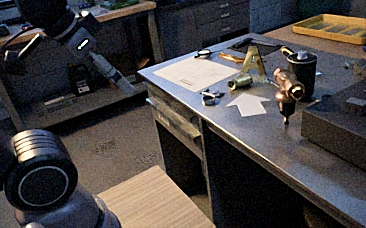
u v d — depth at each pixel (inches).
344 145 24.57
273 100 35.80
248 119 33.09
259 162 30.89
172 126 47.52
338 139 24.87
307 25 59.53
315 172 24.96
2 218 72.94
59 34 15.18
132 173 80.43
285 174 25.55
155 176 36.12
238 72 43.97
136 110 110.06
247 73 43.24
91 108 99.14
